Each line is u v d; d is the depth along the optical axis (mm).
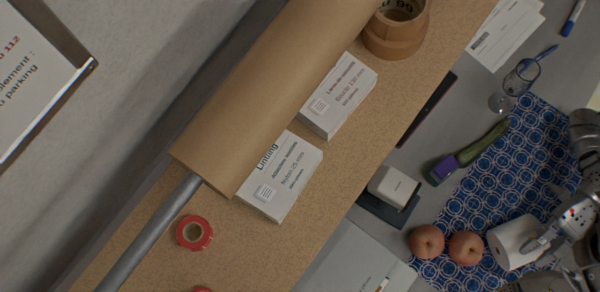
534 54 1509
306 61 715
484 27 1526
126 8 662
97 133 776
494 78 1493
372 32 908
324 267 1208
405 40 904
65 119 692
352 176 902
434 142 1453
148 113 869
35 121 622
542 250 1300
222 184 687
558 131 1455
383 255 1219
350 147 913
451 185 1426
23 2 503
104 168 854
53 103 628
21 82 569
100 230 844
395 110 927
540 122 1461
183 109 970
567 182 1424
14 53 536
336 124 873
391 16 967
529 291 986
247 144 694
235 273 867
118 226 881
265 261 871
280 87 704
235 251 875
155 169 871
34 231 789
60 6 568
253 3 954
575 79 1491
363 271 1210
